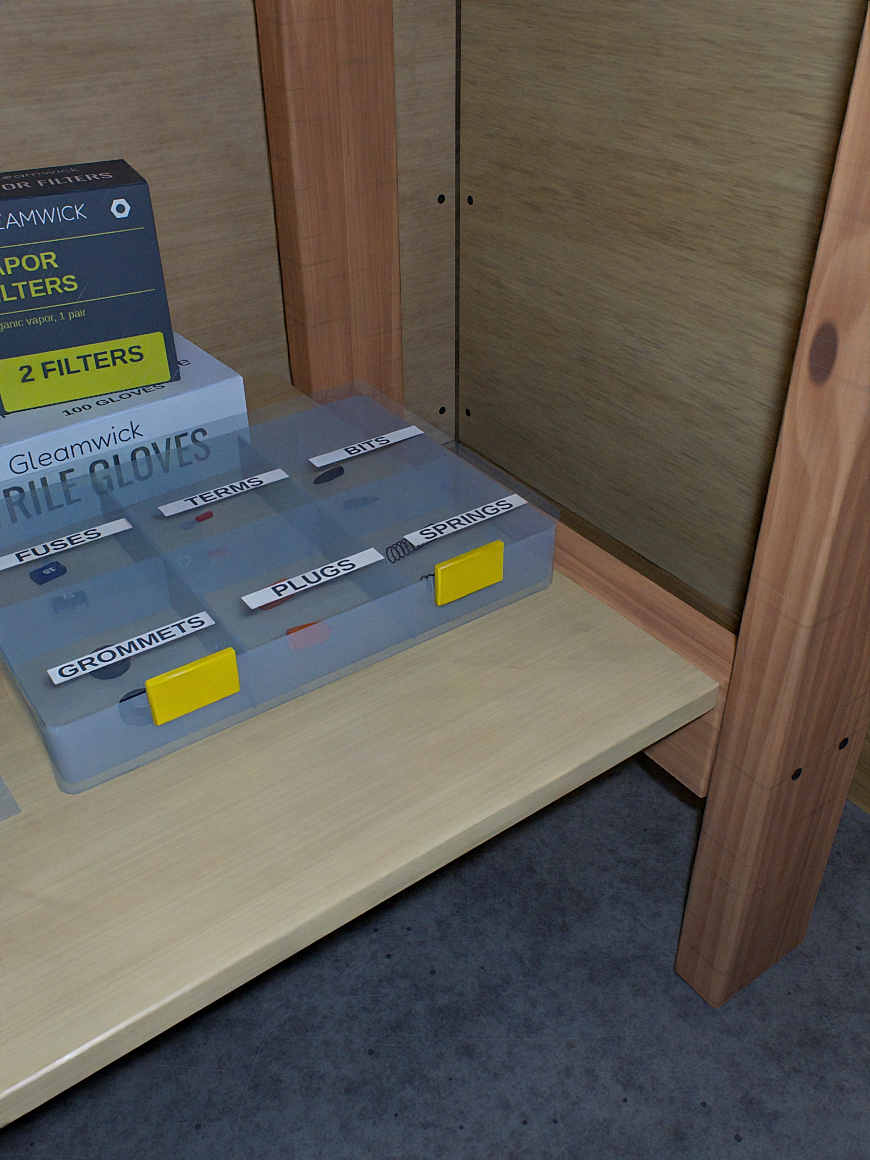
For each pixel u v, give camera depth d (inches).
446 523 23.14
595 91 30.88
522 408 39.02
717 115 27.72
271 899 17.62
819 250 16.71
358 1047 25.94
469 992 27.13
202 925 17.22
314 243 30.82
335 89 29.02
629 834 31.35
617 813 32.02
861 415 17.19
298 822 18.98
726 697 22.23
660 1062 25.58
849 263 16.35
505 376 39.20
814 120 25.53
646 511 35.31
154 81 30.00
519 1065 25.54
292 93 28.36
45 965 16.65
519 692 21.81
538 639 23.25
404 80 34.56
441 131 36.27
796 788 22.94
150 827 18.92
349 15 28.30
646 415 33.73
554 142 32.95
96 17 28.40
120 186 25.04
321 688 21.96
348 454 25.77
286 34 27.55
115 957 16.75
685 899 29.44
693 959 26.57
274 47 28.05
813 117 25.53
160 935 17.07
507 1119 24.49
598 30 30.03
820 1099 24.86
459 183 38.22
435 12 34.11
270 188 33.53
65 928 17.21
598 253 33.02
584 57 30.79
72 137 29.41
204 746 20.59
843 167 15.90
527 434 39.32
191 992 16.38
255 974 17.15
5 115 28.20
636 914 29.04
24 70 27.98
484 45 34.08
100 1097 25.01
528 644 23.11
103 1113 24.70
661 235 30.66
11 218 24.31
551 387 37.20
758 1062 25.58
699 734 23.25
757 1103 24.78
